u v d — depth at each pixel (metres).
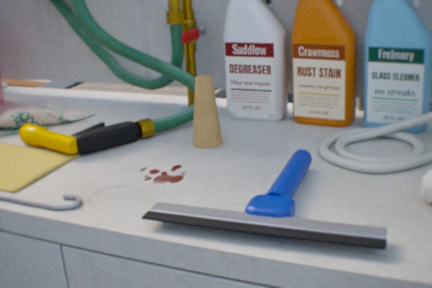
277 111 0.938
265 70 0.917
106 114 1.042
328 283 0.531
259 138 0.873
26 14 1.165
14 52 1.211
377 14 0.821
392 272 0.510
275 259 0.546
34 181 0.762
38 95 1.211
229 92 0.953
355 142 0.833
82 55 1.139
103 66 1.127
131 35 1.078
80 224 0.637
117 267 0.636
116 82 1.126
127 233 0.612
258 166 0.769
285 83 0.942
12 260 0.710
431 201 0.619
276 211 0.593
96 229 0.629
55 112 0.995
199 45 1.027
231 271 0.572
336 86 0.875
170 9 0.933
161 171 0.772
